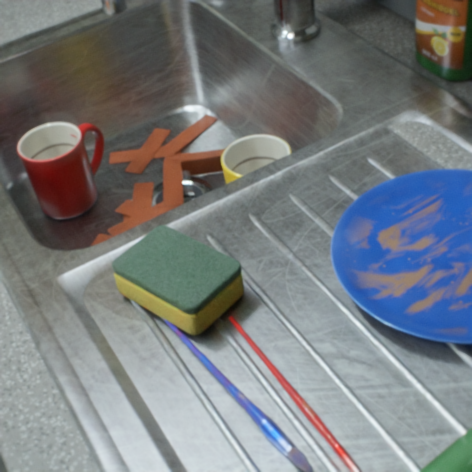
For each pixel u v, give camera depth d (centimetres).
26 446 58.2
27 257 72.8
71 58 105.2
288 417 57.4
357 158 78.3
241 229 72.9
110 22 105.4
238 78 103.6
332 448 54.6
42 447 57.9
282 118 96.9
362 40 92.7
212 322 64.3
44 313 67.4
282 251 70.1
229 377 60.9
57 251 73.0
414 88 84.6
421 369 59.2
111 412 59.1
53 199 99.3
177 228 73.6
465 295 62.8
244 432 57.2
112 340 65.1
